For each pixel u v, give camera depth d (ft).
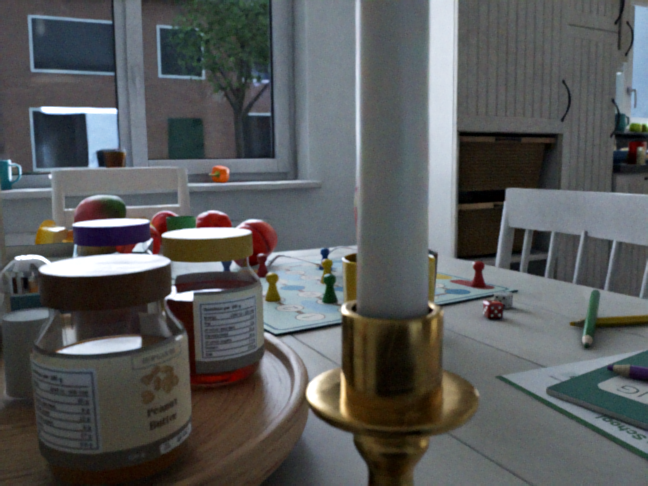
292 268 3.087
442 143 7.394
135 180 5.088
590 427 1.227
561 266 8.390
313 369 1.610
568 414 1.293
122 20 7.446
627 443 1.152
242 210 8.062
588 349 1.745
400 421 0.517
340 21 8.409
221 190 7.639
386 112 0.518
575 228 3.348
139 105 7.604
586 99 8.234
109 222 1.501
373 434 0.508
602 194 3.158
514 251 8.446
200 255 1.162
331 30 8.360
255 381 1.245
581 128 8.253
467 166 7.509
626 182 8.773
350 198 8.833
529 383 1.480
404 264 0.536
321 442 1.188
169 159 7.984
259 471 0.900
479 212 7.659
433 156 7.576
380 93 0.518
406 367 0.533
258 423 1.043
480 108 7.281
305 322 2.046
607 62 8.355
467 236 7.658
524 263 3.682
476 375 1.550
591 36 8.140
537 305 2.284
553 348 1.761
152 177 5.135
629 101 12.194
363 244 0.550
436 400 0.557
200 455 0.928
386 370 0.534
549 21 7.658
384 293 0.541
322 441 1.192
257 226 3.128
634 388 1.385
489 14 7.177
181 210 5.232
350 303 0.594
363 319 0.538
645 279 2.902
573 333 1.909
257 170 8.468
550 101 7.836
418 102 0.522
